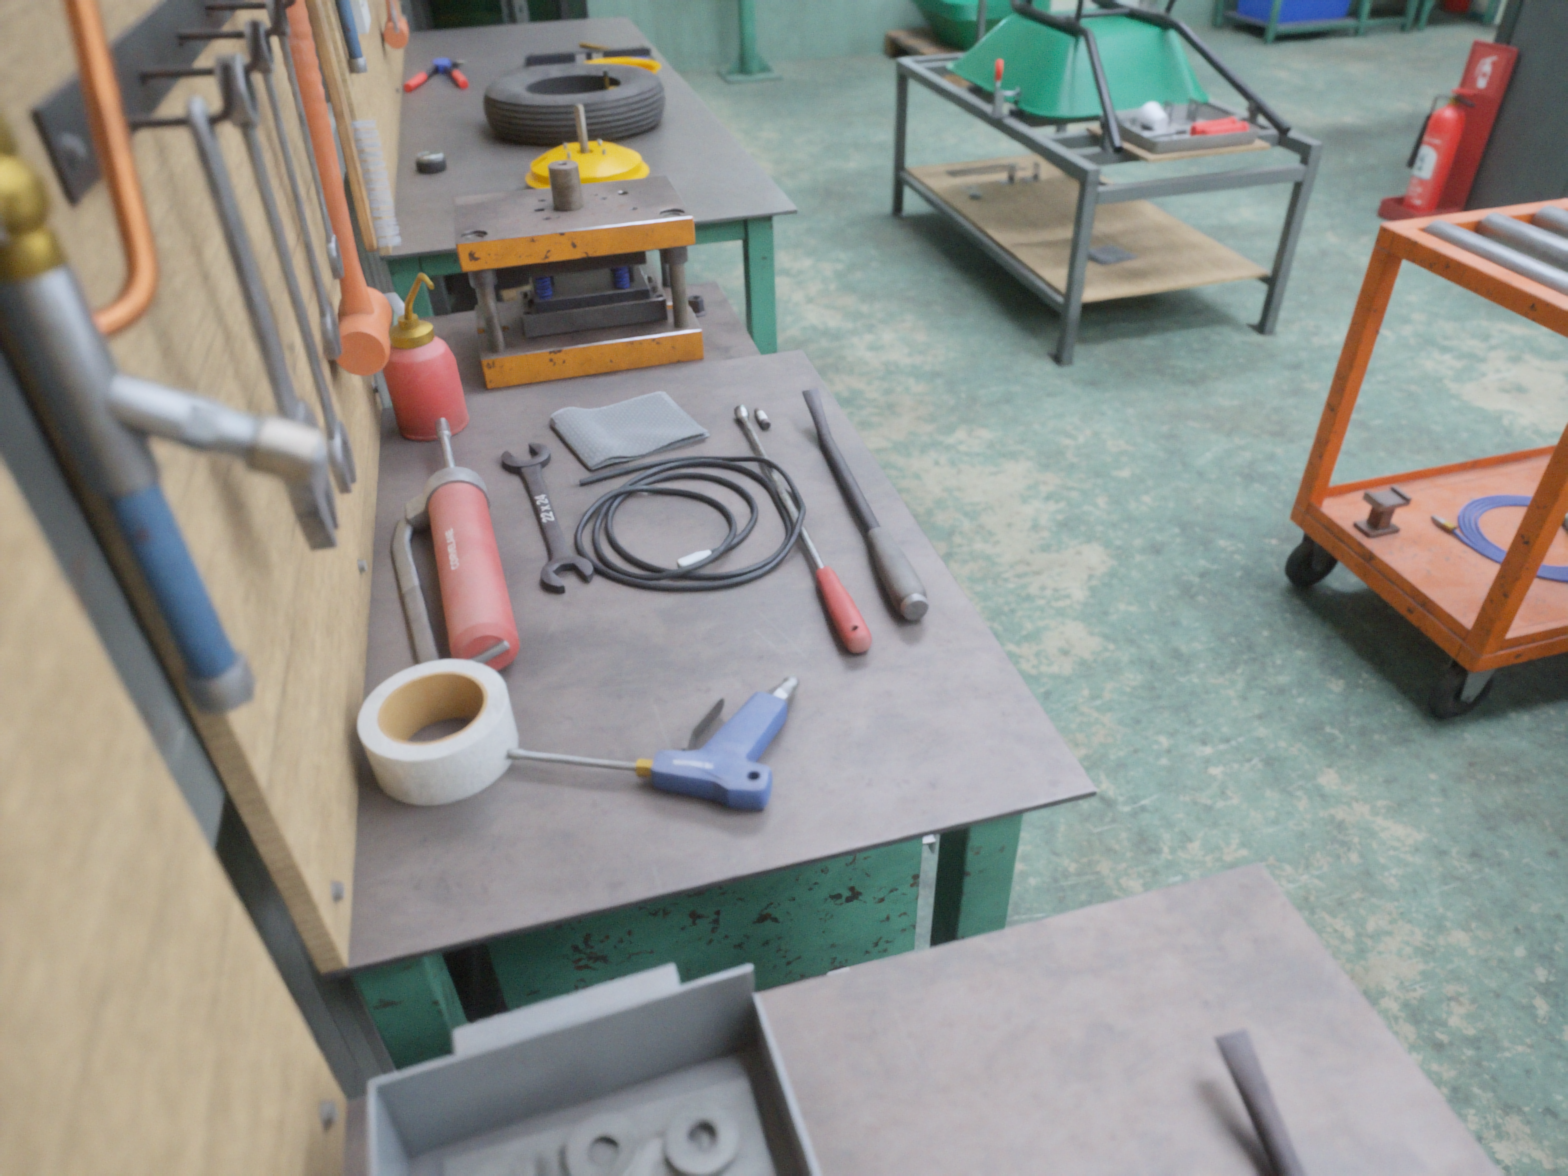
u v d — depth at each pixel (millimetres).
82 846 367
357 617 921
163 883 426
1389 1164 576
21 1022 312
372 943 701
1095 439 2896
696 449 1205
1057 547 2501
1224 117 3127
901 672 899
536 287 1444
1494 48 3838
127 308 415
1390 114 5439
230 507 619
